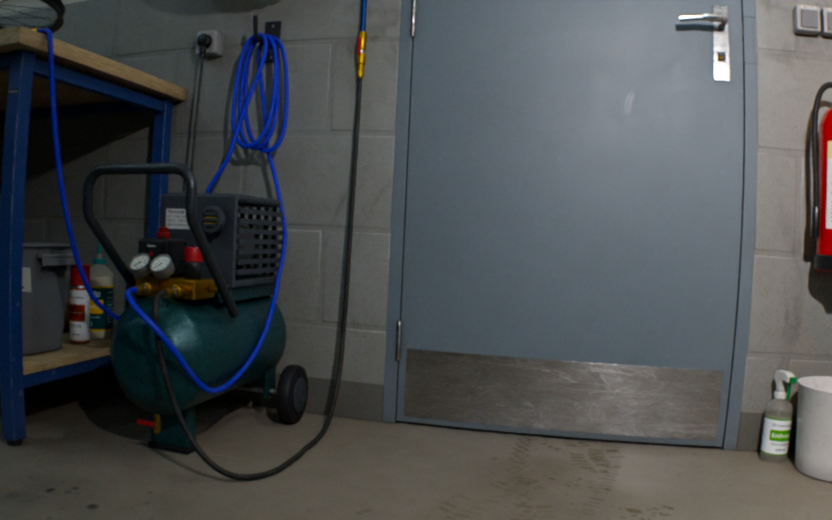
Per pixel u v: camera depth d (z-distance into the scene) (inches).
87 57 57.50
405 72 69.14
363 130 70.51
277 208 73.11
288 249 72.99
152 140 76.71
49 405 66.70
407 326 70.34
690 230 63.14
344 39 70.66
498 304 68.01
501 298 67.92
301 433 65.37
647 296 64.42
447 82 68.30
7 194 51.44
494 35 66.93
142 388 52.48
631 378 65.05
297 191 72.48
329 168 71.52
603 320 65.56
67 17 79.49
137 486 47.70
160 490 47.47
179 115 75.70
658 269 64.06
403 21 68.96
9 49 50.56
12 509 40.37
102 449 55.03
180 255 57.92
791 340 60.87
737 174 61.74
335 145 71.28
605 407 65.77
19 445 53.13
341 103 70.94
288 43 72.20
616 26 63.93
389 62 69.51
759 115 60.77
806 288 60.31
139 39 76.77
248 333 61.35
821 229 55.83
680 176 63.15
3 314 52.02
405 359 70.53
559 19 65.27
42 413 63.49
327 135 71.52
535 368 67.32
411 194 69.68
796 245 60.48
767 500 48.76
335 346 72.16
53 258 59.02
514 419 68.02
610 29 64.10
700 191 62.73
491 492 51.73
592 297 65.74
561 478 55.22
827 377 58.86
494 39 66.95
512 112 66.87
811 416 53.54
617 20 63.87
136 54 77.02
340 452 60.22
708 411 63.25
